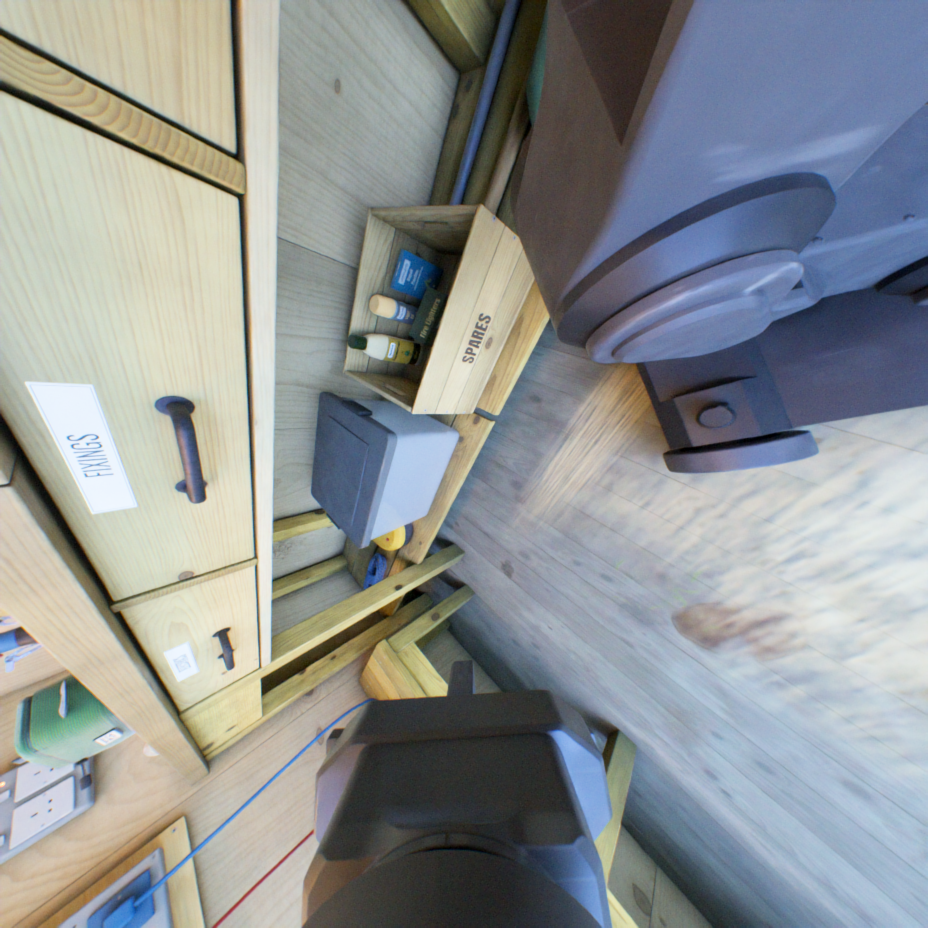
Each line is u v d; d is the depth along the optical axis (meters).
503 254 0.480
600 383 0.721
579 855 0.078
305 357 0.761
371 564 1.215
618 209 0.117
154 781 0.764
